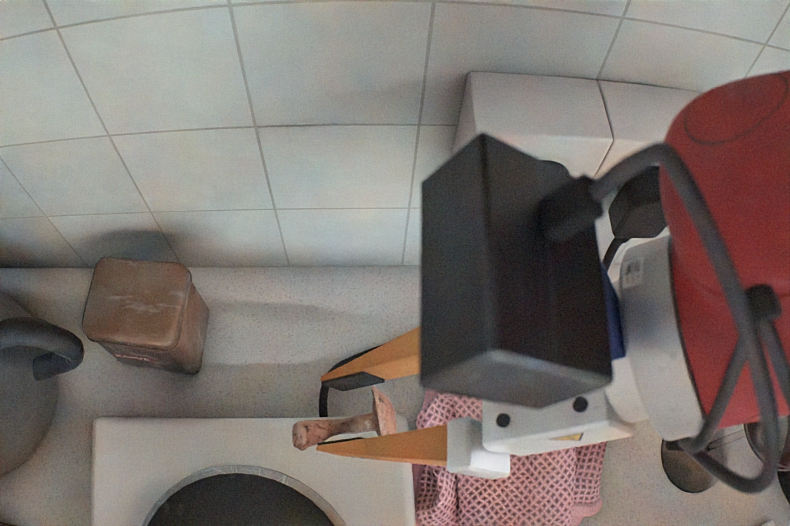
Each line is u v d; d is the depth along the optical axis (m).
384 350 0.307
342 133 0.377
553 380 0.155
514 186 0.166
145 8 0.271
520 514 0.433
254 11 0.281
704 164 0.151
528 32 0.299
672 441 0.221
